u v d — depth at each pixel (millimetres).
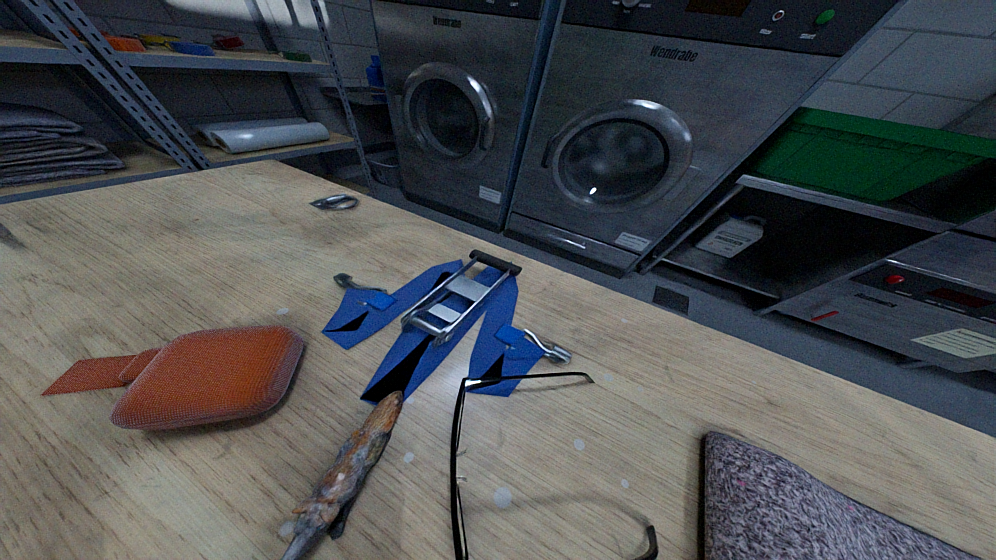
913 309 1120
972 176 947
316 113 1772
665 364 301
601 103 990
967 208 899
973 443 274
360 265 363
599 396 262
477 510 186
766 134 862
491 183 1537
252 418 211
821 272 1262
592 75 959
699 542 188
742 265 1595
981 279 957
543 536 180
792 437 255
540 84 1061
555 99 1070
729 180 1688
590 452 223
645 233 1312
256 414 213
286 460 193
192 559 154
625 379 280
